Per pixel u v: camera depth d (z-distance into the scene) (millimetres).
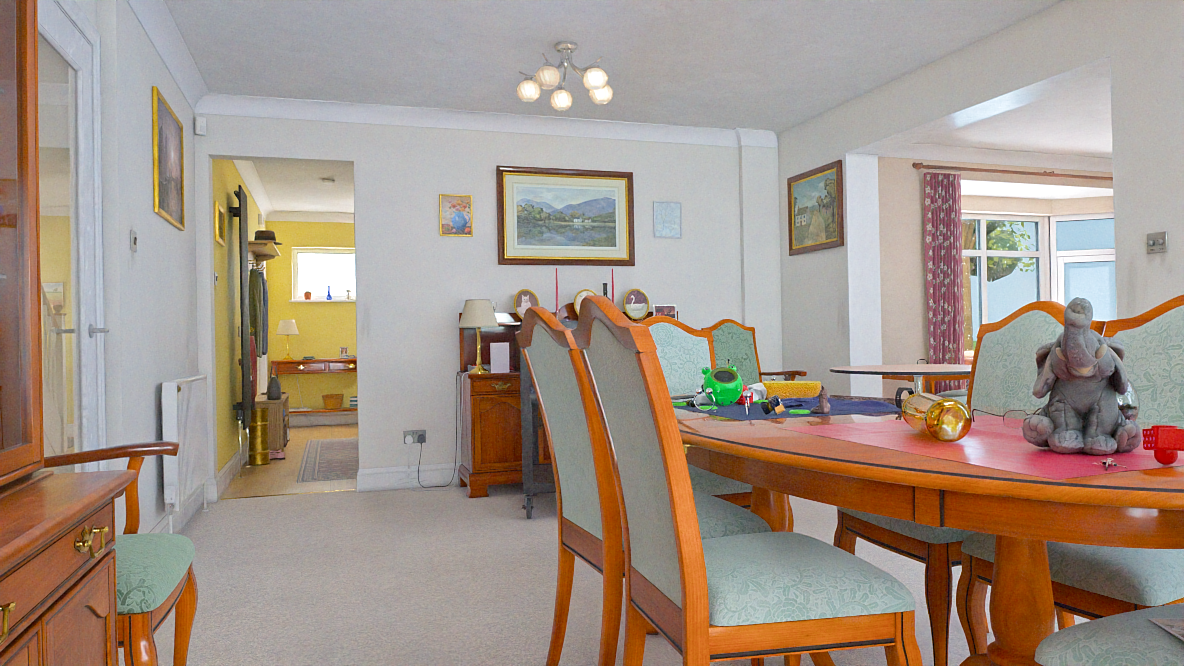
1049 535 1200
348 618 2768
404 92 4861
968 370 3826
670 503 1451
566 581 2295
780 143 6022
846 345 5292
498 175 5404
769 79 4746
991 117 5669
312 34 3911
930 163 6576
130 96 3293
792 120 5669
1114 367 1361
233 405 5890
